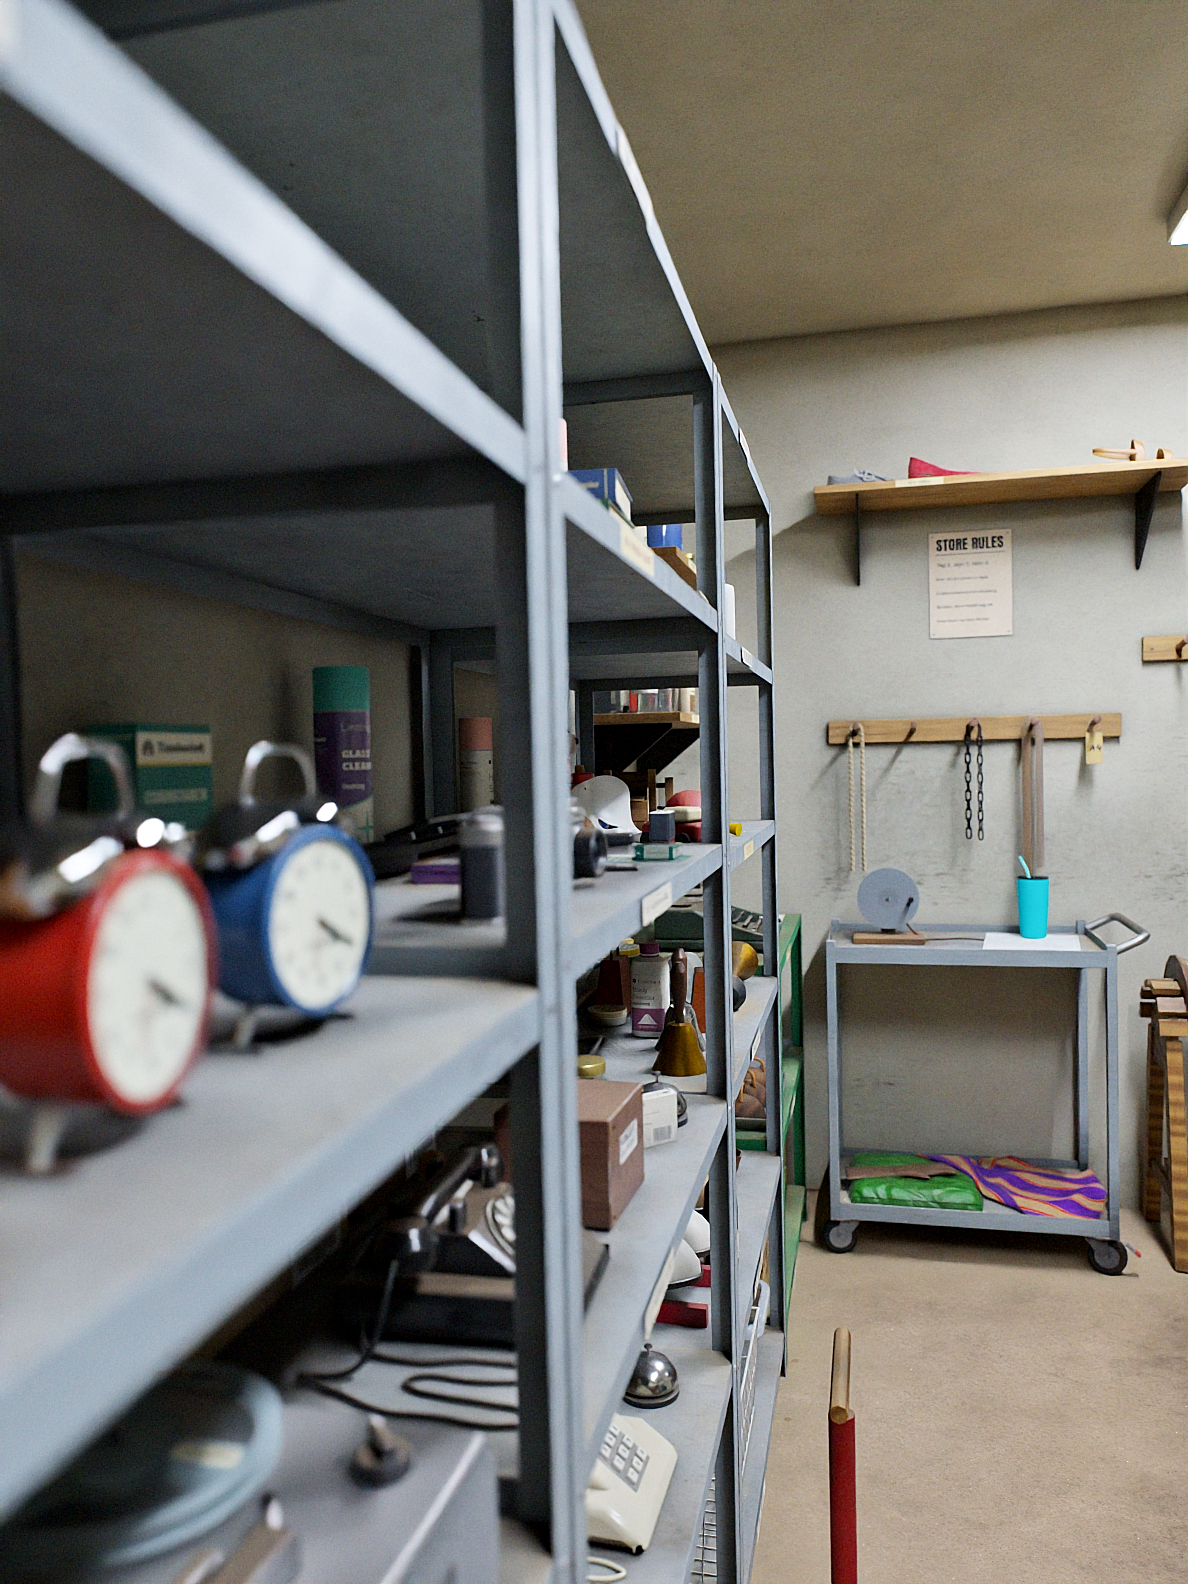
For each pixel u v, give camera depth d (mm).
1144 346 3369
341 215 1157
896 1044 3609
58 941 410
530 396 724
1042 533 3453
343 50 890
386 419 675
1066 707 3455
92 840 419
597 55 2135
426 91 947
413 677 1754
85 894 421
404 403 646
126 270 465
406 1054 580
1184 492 3358
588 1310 1017
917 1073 3597
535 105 756
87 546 989
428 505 786
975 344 3478
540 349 749
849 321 3483
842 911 3633
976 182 2647
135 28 825
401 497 774
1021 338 3447
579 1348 807
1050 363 3431
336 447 732
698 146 2462
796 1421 2407
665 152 2484
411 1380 920
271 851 589
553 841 760
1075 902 3469
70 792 998
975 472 3284
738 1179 2431
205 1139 455
